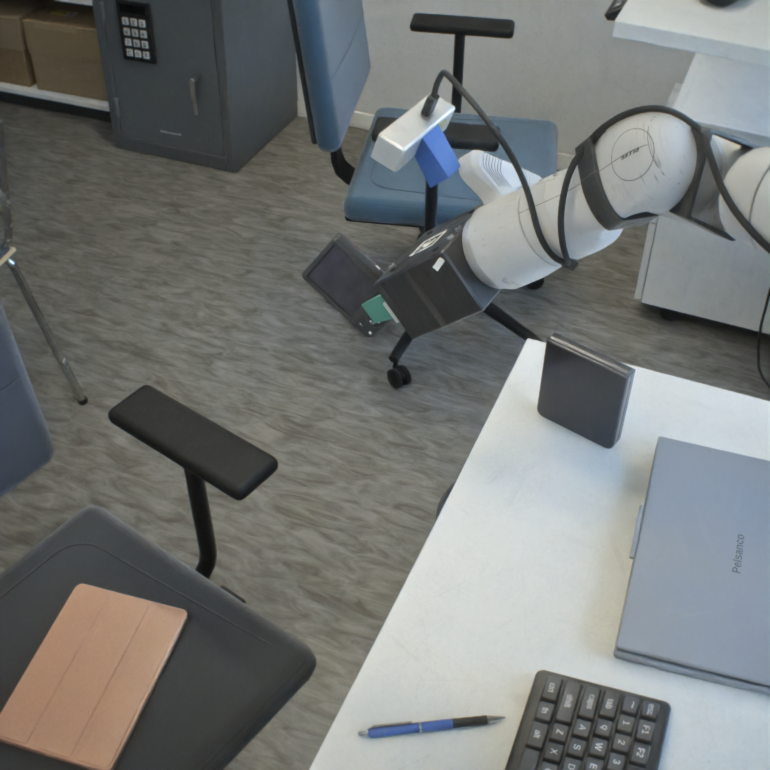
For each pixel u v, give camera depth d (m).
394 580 2.006
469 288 0.833
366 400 2.402
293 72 3.362
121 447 2.273
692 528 1.121
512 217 0.798
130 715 1.243
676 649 1.001
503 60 3.080
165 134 3.198
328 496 2.172
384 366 2.495
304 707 1.788
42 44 3.344
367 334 0.962
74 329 2.590
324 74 2.029
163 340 2.560
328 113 2.083
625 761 0.912
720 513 1.138
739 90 2.373
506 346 2.558
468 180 0.838
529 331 2.451
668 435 1.268
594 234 0.758
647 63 2.909
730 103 2.317
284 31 3.220
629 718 0.942
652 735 0.928
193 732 1.242
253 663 1.320
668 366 2.508
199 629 1.359
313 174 3.187
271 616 1.936
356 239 2.912
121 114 3.216
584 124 3.110
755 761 0.931
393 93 3.301
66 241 2.895
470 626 1.051
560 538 1.141
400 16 3.118
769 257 2.380
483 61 3.108
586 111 3.080
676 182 0.690
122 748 1.215
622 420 1.222
